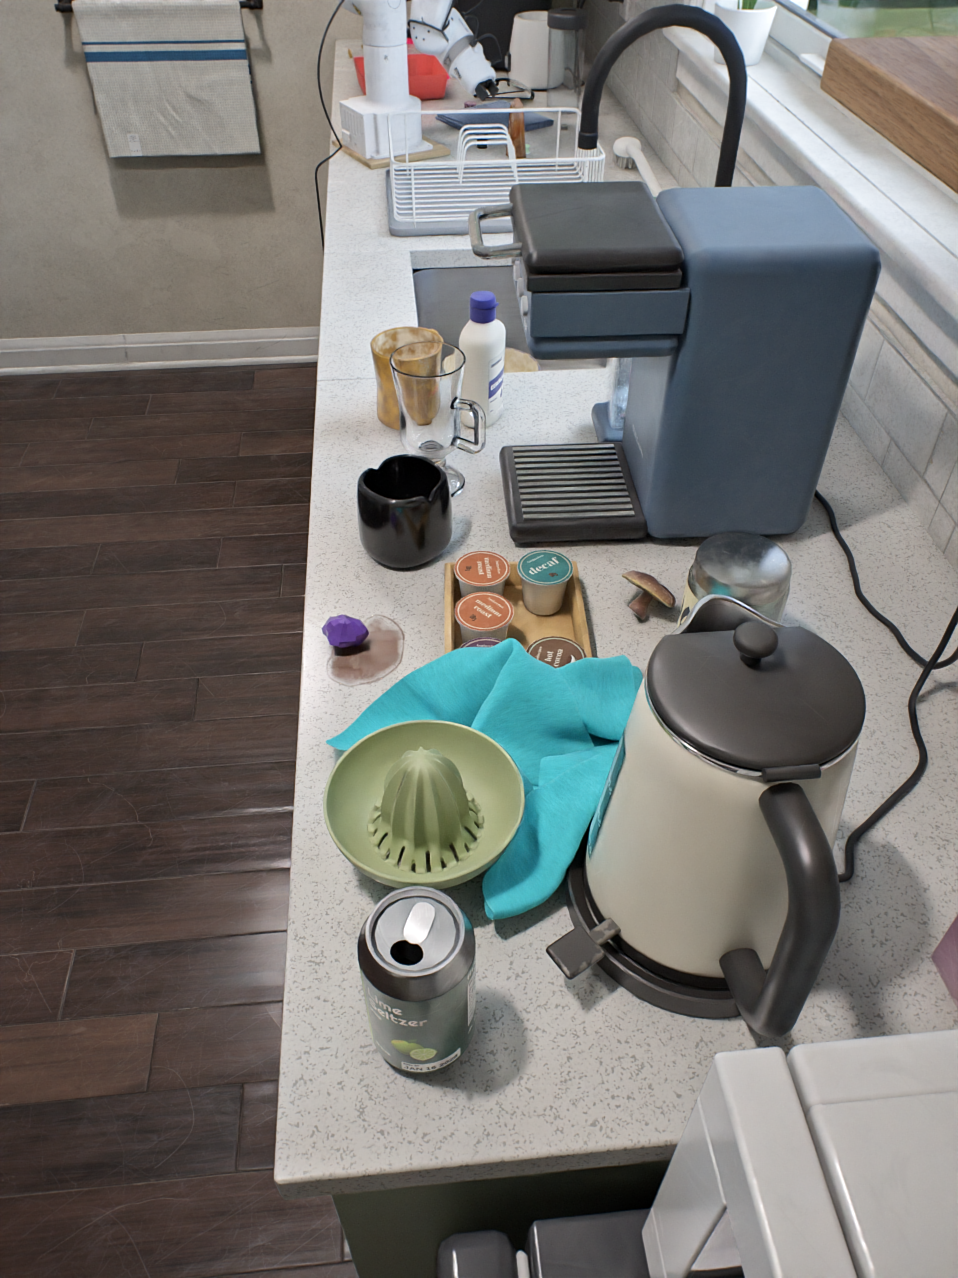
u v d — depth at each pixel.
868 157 1.126
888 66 0.568
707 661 0.526
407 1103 0.571
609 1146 0.554
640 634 0.867
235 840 1.786
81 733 1.975
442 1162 0.548
